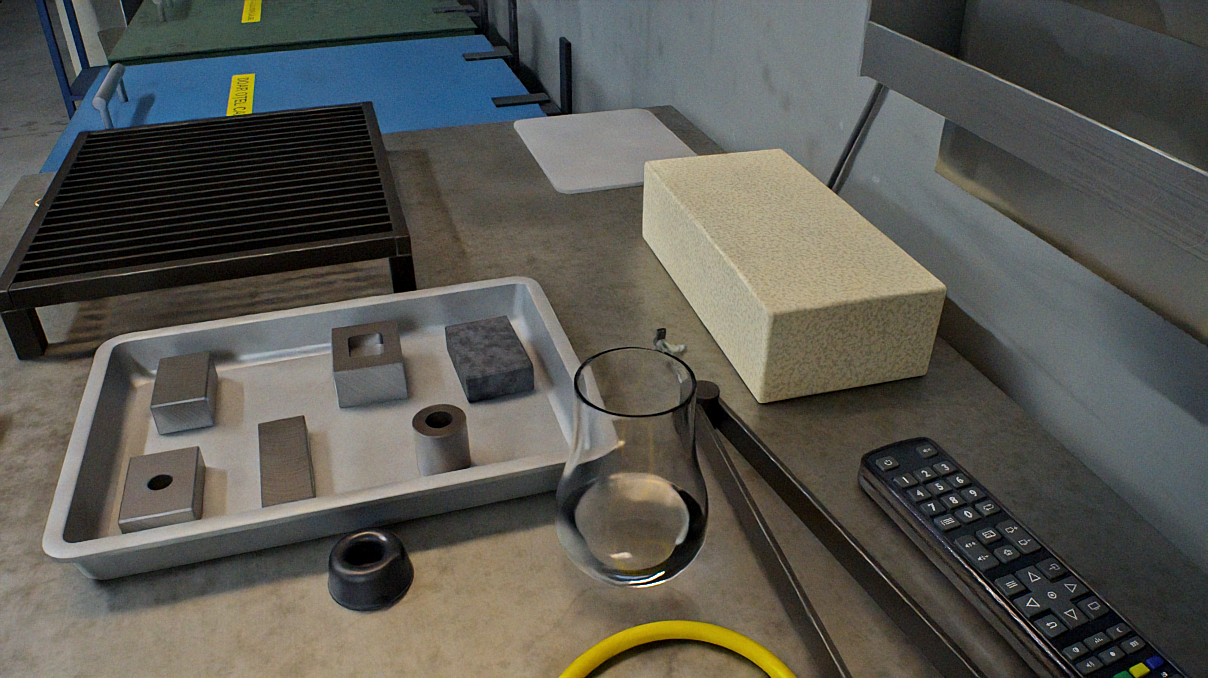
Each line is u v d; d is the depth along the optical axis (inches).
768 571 15.97
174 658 14.53
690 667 14.54
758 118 32.45
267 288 25.00
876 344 20.52
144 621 15.16
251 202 25.35
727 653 14.77
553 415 19.94
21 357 21.90
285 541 16.53
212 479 18.05
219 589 15.81
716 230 22.52
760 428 19.84
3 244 27.34
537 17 62.18
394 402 20.31
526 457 17.17
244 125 31.00
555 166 32.32
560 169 32.08
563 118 36.73
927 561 16.50
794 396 20.68
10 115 140.13
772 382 20.26
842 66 26.58
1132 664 13.58
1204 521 16.80
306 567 16.29
